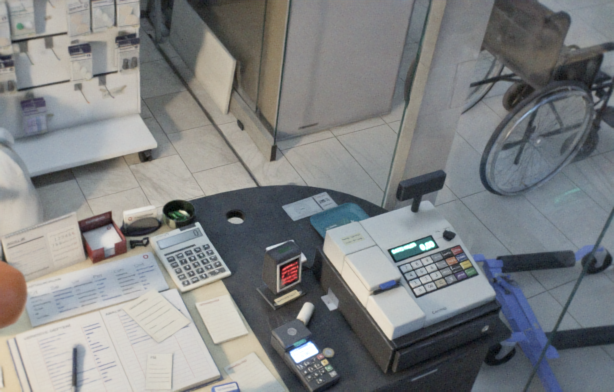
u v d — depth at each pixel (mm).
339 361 1995
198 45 4059
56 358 1889
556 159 3984
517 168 3895
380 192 3651
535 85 3464
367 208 2426
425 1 5060
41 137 3497
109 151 3478
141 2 4408
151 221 2249
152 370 1892
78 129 3565
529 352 2955
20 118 3416
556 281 3355
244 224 2317
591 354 3084
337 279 2079
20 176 2947
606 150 4087
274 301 2108
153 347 1942
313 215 2350
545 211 3680
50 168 3361
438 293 2019
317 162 3759
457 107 2490
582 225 3637
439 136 2539
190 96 4034
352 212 2398
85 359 1896
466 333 2029
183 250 2188
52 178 3478
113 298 2054
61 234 2080
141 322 1992
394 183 2629
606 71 4670
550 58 3351
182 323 2003
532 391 2924
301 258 2229
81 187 3456
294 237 2300
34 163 3368
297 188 2459
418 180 2094
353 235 2081
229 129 3870
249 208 2369
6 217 2991
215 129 3858
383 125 4034
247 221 2327
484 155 3421
